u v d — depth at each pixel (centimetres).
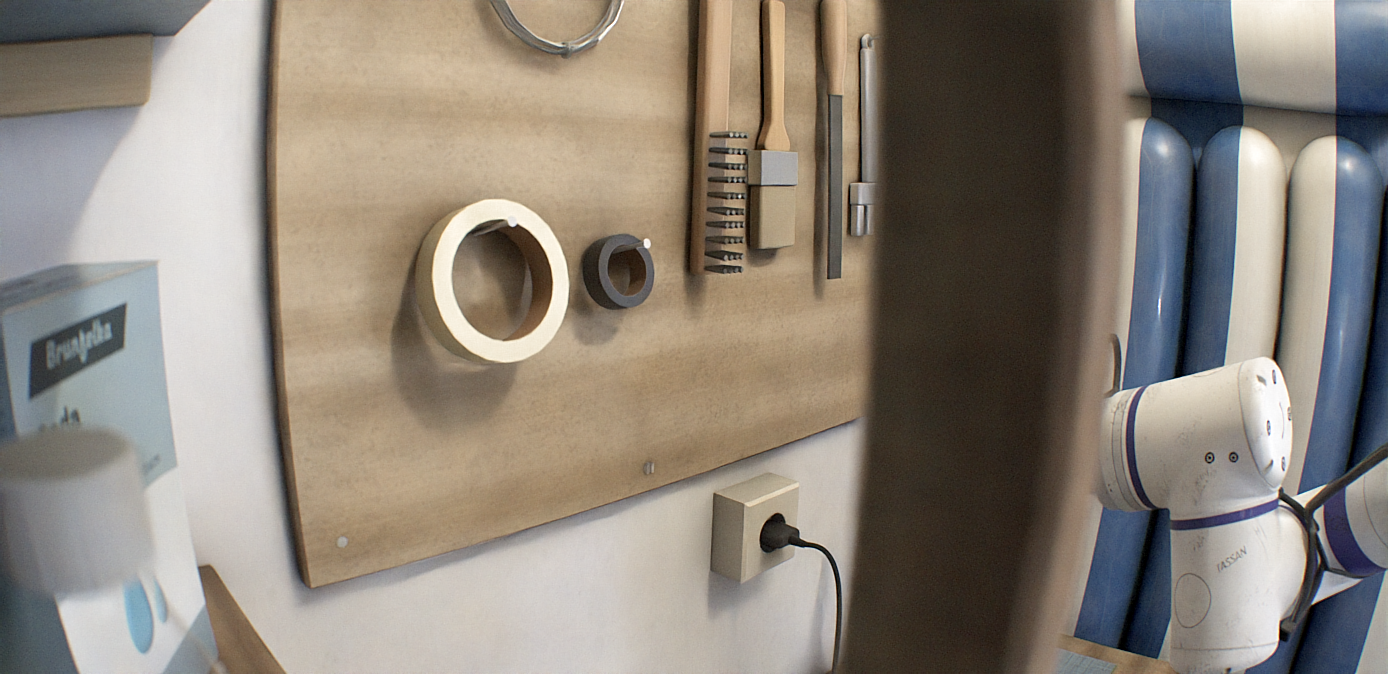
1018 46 9.1
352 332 51.1
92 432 11.3
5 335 19.7
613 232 64.9
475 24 54.1
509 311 59.3
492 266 57.8
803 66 78.4
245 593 48.6
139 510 10.6
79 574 9.3
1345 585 50.8
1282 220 83.4
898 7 10.2
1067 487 9.5
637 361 68.3
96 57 36.3
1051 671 10.8
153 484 31.5
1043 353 9.3
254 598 49.1
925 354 10.5
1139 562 100.8
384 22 49.6
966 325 10.0
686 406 73.0
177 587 32.6
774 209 75.1
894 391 10.9
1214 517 49.5
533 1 57.0
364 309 51.5
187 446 45.3
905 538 10.9
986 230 9.7
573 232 62.3
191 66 42.6
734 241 68.7
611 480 68.0
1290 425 50.7
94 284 26.6
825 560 95.0
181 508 34.5
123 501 10.2
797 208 80.2
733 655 85.4
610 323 65.9
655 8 64.8
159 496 32.0
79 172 38.5
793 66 77.4
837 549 96.5
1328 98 75.2
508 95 56.8
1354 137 76.0
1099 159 8.9
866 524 11.4
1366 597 71.7
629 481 69.4
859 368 91.2
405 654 57.8
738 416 78.0
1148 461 55.5
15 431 20.1
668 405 71.4
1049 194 9.1
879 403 11.1
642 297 63.8
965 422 10.2
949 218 10.1
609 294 61.7
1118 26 9.3
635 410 68.9
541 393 62.1
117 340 28.8
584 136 61.8
